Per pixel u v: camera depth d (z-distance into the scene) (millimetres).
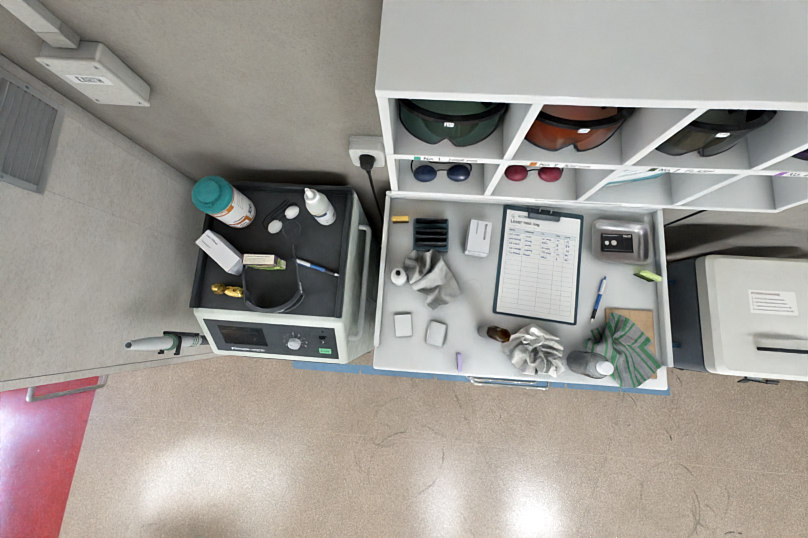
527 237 911
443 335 867
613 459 1629
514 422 1672
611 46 339
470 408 1690
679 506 1587
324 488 1646
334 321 852
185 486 1668
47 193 656
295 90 609
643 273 848
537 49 341
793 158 447
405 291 900
